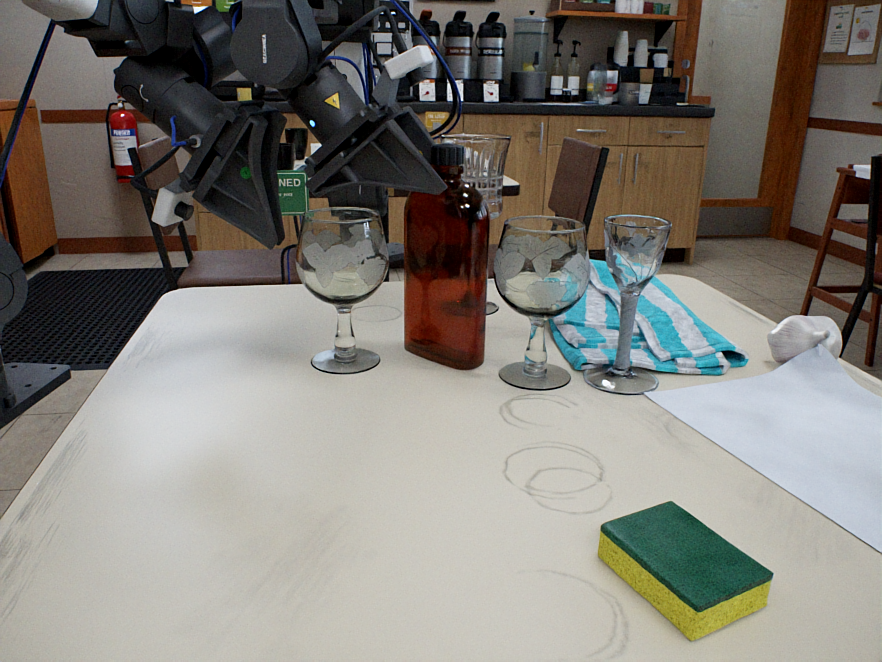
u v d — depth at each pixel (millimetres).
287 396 629
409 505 471
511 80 4293
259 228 666
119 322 3049
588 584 398
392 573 405
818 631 363
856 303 2334
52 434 2090
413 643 354
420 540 435
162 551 419
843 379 668
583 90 4360
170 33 608
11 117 3575
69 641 349
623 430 577
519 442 556
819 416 603
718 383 669
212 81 669
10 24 3766
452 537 439
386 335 783
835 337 676
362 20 586
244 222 666
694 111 3863
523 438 562
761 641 357
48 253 4182
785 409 617
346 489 488
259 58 567
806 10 4496
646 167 3952
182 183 634
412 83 632
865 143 4175
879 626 366
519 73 4079
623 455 538
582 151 2222
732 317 863
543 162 3851
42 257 4139
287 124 3576
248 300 898
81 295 3418
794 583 400
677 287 986
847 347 2903
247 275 2110
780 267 4180
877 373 2639
